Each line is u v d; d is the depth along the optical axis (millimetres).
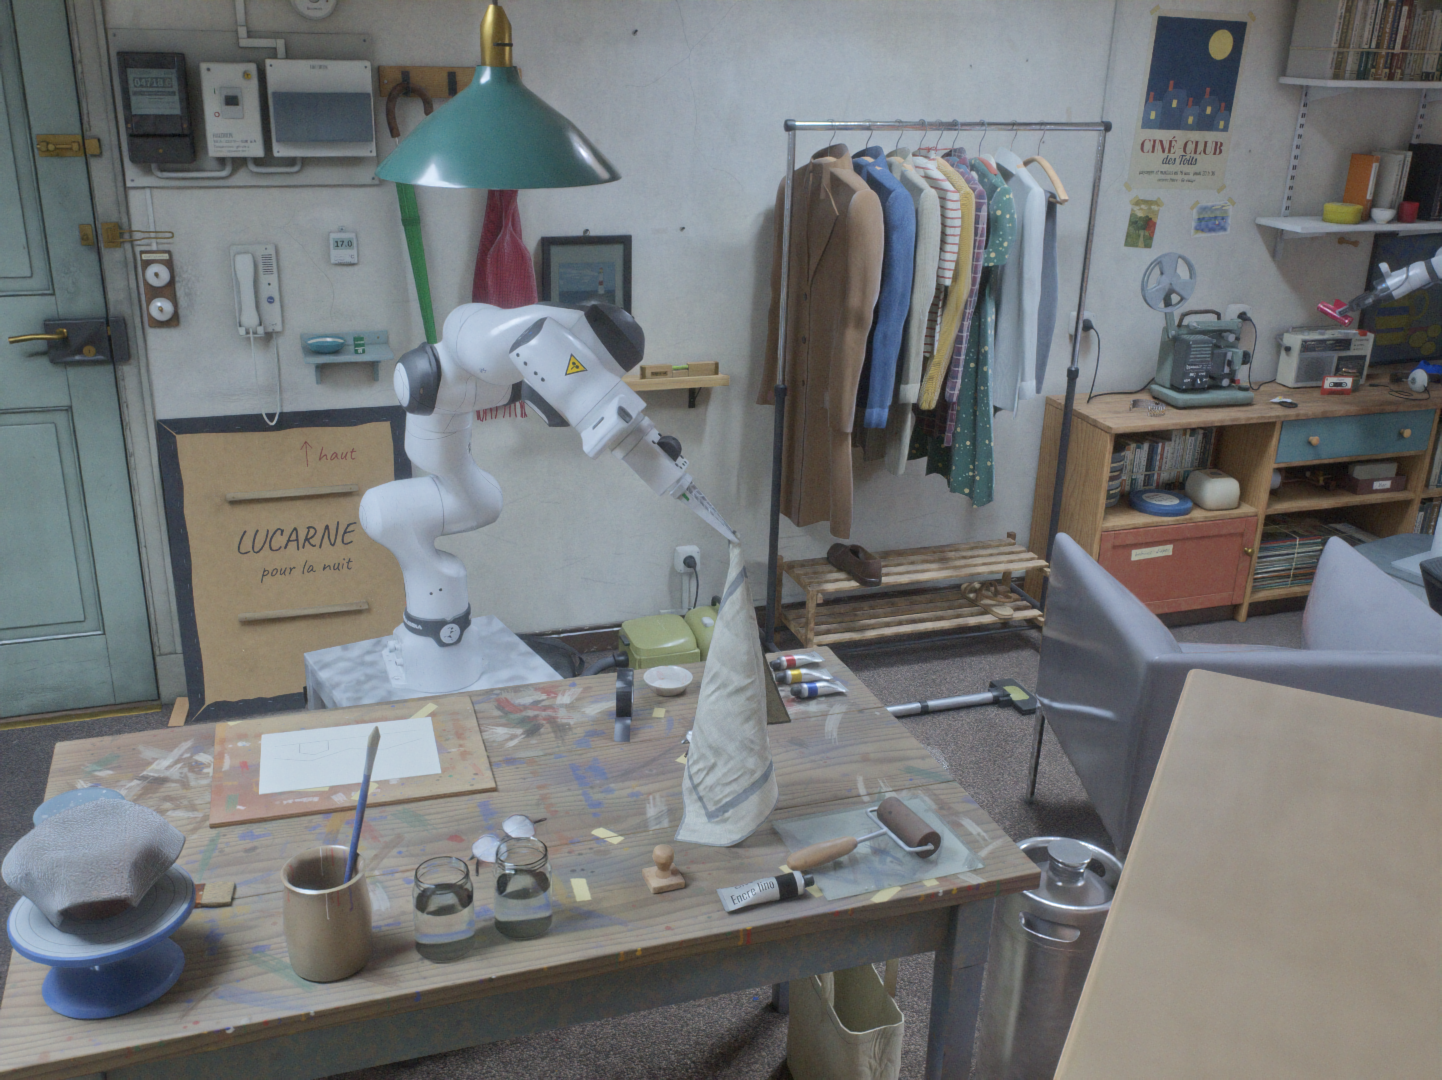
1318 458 4412
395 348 3697
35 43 3180
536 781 2061
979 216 3601
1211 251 4444
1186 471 4565
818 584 3980
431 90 3480
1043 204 3650
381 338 3664
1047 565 4184
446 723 2201
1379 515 4777
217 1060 1622
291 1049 1650
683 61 3679
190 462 3603
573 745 2165
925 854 1883
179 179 3363
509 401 2211
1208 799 1397
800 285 3752
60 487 3547
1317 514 4968
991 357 3812
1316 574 3220
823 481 3865
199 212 3420
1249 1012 1095
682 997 1821
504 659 2626
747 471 4175
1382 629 2854
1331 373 4602
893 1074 2284
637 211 3781
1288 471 4654
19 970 1629
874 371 3651
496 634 2730
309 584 3764
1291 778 1441
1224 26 4171
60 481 3542
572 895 1798
